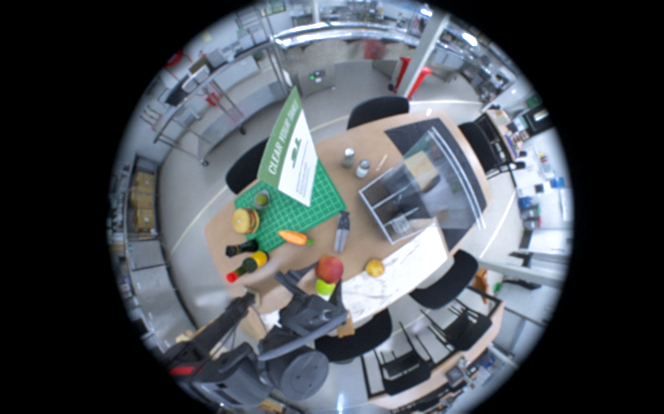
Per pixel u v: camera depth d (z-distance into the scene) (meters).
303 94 1.149
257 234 0.417
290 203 0.426
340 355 0.370
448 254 0.432
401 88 0.957
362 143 0.446
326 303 0.121
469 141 0.560
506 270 0.646
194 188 1.139
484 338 0.400
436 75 1.410
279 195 0.426
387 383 0.454
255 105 0.994
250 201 0.422
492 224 1.217
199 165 1.159
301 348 0.083
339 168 0.438
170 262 1.044
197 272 1.076
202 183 1.147
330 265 0.240
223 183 1.155
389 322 0.414
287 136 0.178
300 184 0.299
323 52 0.631
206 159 1.166
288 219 0.423
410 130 0.457
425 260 0.427
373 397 0.386
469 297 1.147
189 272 1.065
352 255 0.424
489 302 1.141
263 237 0.417
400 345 1.095
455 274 0.469
